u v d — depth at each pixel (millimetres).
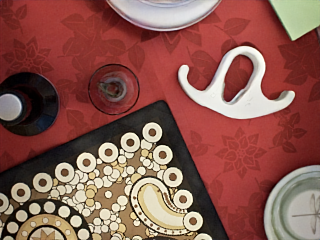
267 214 499
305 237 517
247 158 518
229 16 508
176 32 508
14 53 505
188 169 514
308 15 491
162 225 517
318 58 514
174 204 516
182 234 518
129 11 425
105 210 514
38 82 493
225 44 510
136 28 506
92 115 511
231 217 522
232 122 515
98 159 510
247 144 517
